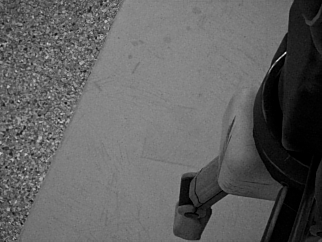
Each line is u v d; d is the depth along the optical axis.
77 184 0.672
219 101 0.705
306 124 0.237
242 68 0.718
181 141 0.690
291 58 0.248
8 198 1.476
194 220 0.368
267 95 0.270
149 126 0.694
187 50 0.722
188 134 0.693
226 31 0.730
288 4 0.744
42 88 1.557
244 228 0.665
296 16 0.250
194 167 0.682
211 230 0.663
